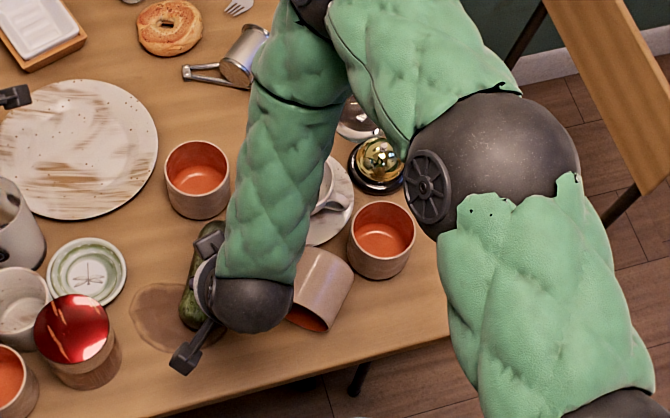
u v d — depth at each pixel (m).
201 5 1.403
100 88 1.309
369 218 1.245
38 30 1.336
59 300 1.075
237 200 0.814
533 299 0.520
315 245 1.238
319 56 0.696
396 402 1.927
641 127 1.372
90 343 1.056
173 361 1.009
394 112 0.586
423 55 0.587
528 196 0.539
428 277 1.249
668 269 2.100
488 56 0.604
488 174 0.536
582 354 0.512
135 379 1.162
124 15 1.385
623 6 1.365
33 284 1.147
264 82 0.737
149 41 1.336
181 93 1.337
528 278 0.526
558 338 0.517
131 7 1.392
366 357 1.199
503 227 0.533
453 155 0.544
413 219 1.283
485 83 0.576
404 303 1.231
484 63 0.591
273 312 0.877
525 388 0.520
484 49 0.609
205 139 1.309
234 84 1.337
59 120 1.296
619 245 2.116
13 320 1.174
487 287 0.535
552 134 0.550
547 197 0.544
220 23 1.392
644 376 0.538
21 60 1.298
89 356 1.052
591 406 0.518
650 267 2.099
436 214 0.554
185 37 1.339
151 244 1.238
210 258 1.000
